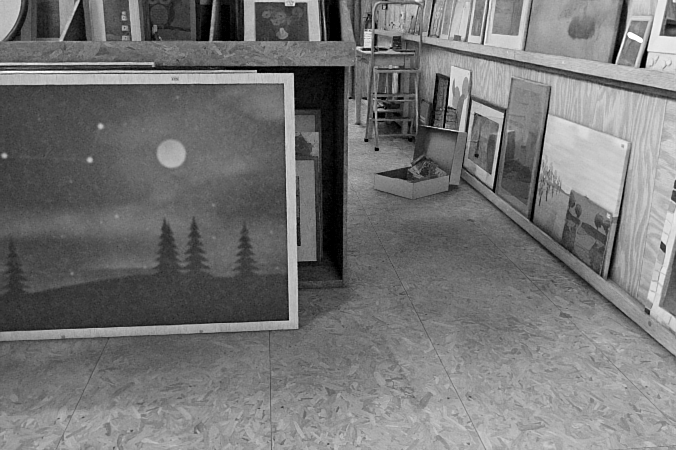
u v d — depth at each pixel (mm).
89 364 2281
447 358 2341
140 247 2433
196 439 1885
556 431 1933
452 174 4569
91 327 2466
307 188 3079
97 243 2414
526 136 3727
